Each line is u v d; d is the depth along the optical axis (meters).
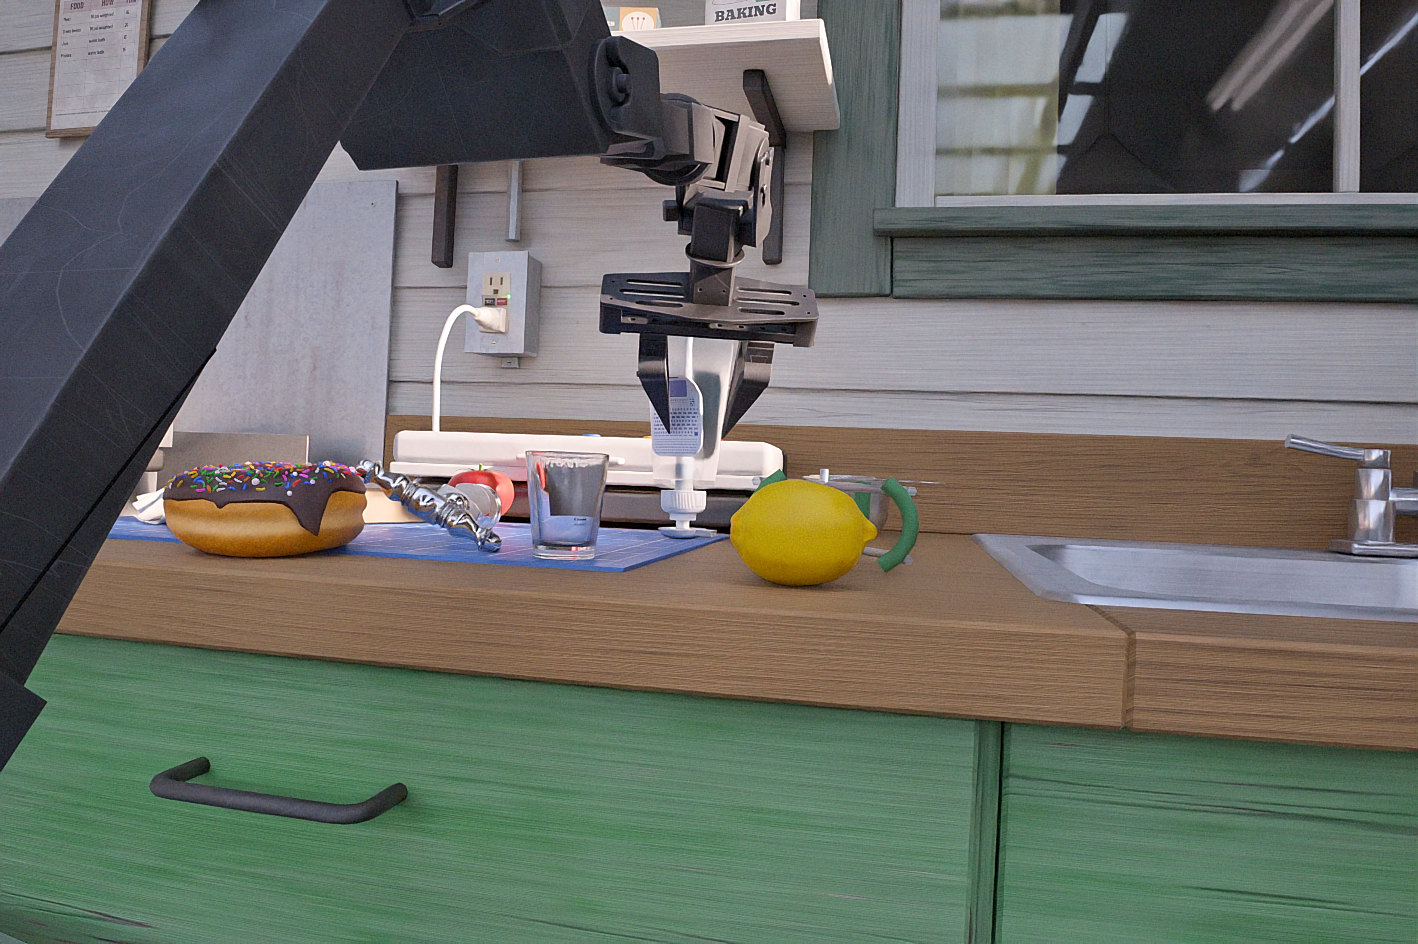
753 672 0.368
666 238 1.049
